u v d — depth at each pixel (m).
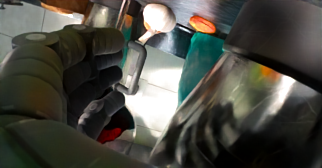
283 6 0.067
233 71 0.087
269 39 0.071
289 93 0.065
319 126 0.058
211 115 0.088
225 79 0.090
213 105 0.089
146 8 0.243
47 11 0.496
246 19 0.088
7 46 0.521
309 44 0.058
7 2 0.336
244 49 0.083
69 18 0.512
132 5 0.329
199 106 0.099
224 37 0.268
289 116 0.063
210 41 0.291
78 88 0.089
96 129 0.097
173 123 0.117
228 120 0.079
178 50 0.554
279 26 0.068
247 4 0.092
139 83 0.599
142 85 0.603
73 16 0.487
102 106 0.105
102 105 0.106
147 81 0.600
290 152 0.062
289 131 0.063
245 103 0.076
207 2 0.136
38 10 0.491
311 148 0.059
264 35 0.073
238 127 0.075
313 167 0.058
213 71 0.106
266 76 0.072
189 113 0.104
